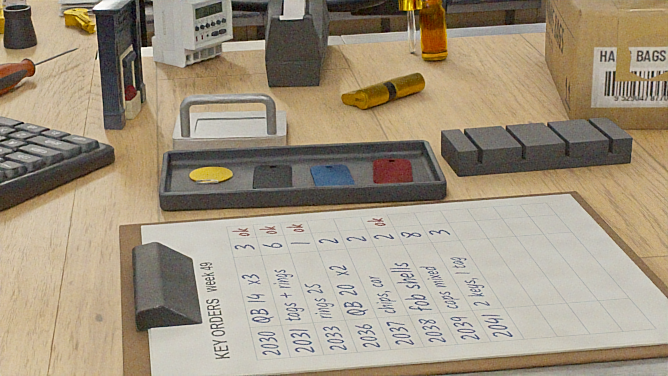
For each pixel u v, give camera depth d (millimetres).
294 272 776
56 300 770
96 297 771
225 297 749
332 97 1114
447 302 727
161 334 711
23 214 902
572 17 996
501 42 1247
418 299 733
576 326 692
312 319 717
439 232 819
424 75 1159
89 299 769
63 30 1394
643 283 735
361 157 959
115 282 789
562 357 665
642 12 961
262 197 883
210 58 1254
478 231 817
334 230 831
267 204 885
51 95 1168
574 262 766
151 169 972
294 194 882
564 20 1034
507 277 752
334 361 671
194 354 687
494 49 1226
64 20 1437
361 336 695
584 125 949
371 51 1244
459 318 708
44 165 944
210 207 887
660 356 664
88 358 700
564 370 659
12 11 1319
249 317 724
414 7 1211
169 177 941
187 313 721
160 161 987
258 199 884
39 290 784
